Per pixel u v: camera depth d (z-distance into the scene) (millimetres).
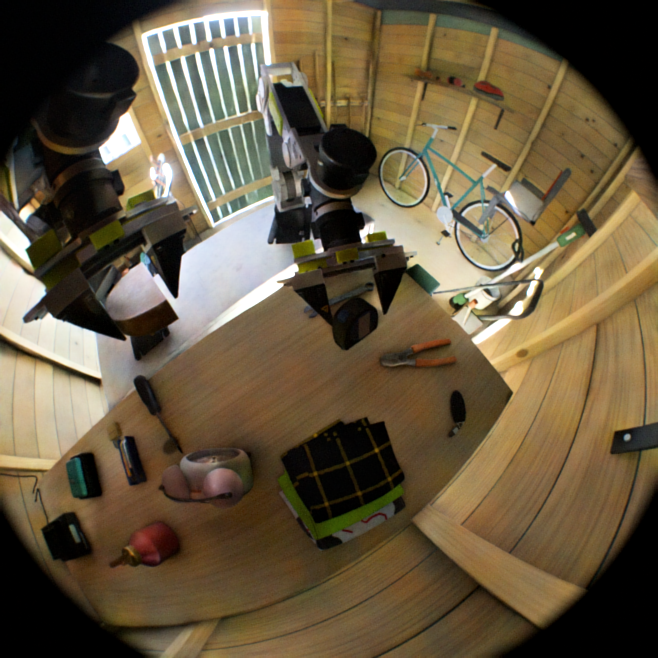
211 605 173
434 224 1962
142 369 418
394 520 277
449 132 1264
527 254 1405
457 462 315
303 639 114
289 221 569
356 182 188
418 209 2074
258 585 213
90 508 222
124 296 163
